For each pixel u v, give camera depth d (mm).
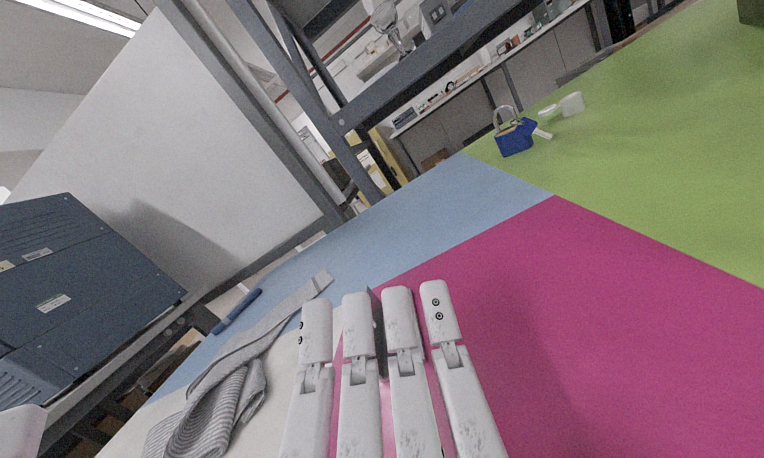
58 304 538
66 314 541
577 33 2578
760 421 72
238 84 587
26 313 497
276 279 620
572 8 1936
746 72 207
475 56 2680
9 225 534
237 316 541
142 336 609
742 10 266
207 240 821
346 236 561
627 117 261
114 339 585
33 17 1825
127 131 681
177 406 328
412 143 3123
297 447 80
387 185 2845
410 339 104
